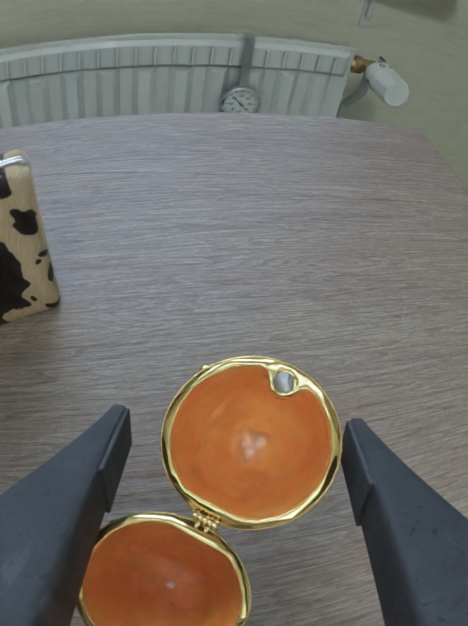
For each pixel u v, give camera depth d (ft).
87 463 0.320
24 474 0.566
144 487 0.589
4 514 0.250
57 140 0.998
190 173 0.974
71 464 0.316
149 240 0.844
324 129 1.170
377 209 0.997
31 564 0.215
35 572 0.210
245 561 0.547
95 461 0.325
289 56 1.808
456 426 0.707
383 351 0.775
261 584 0.530
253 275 0.830
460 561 0.233
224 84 1.898
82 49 1.580
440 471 0.656
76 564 0.252
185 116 1.113
